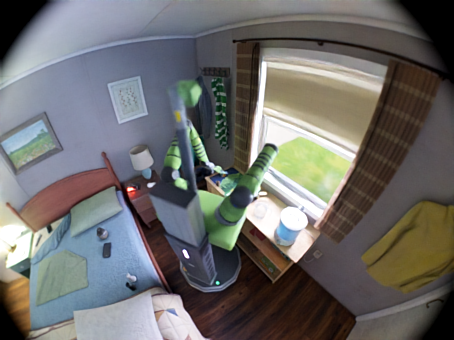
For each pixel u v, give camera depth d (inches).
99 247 47.00
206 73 58.06
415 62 11.36
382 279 28.02
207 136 77.35
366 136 24.62
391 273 25.83
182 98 20.29
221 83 52.68
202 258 35.01
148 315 28.47
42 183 45.65
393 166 21.72
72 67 34.80
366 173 27.09
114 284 38.12
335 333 40.10
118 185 69.90
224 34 43.44
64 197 53.77
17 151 33.01
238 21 35.69
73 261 40.87
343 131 31.68
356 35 18.21
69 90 38.46
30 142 35.92
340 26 19.40
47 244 42.91
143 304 30.15
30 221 44.56
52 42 17.42
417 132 15.87
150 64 52.42
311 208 48.13
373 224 31.67
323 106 33.10
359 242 36.67
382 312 31.02
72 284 34.81
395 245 23.99
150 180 73.39
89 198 59.49
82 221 49.66
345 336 38.04
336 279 48.38
